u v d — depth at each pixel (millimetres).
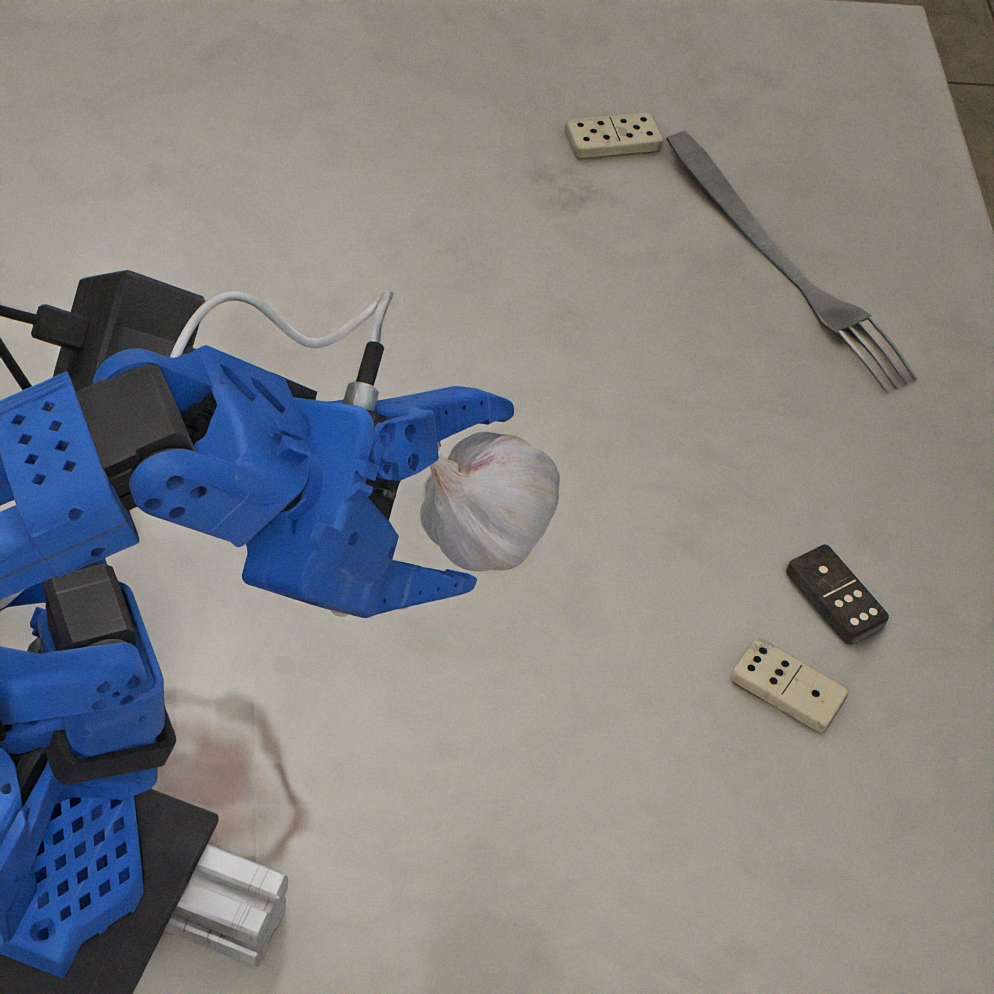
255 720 838
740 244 973
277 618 862
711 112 1019
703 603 869
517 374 930
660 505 894
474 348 937
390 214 978
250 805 819
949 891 804
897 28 1057
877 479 904
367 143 1003
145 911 755
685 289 958
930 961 789
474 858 809
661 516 891
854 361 938
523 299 952
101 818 753
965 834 817
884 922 797
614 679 850
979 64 2143
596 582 874
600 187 990
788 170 1000
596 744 835
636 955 789
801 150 1007
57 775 712
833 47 1047
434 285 956
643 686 848
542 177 993
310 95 1019
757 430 916
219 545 880
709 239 975
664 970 786
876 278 965
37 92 1019
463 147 1002
